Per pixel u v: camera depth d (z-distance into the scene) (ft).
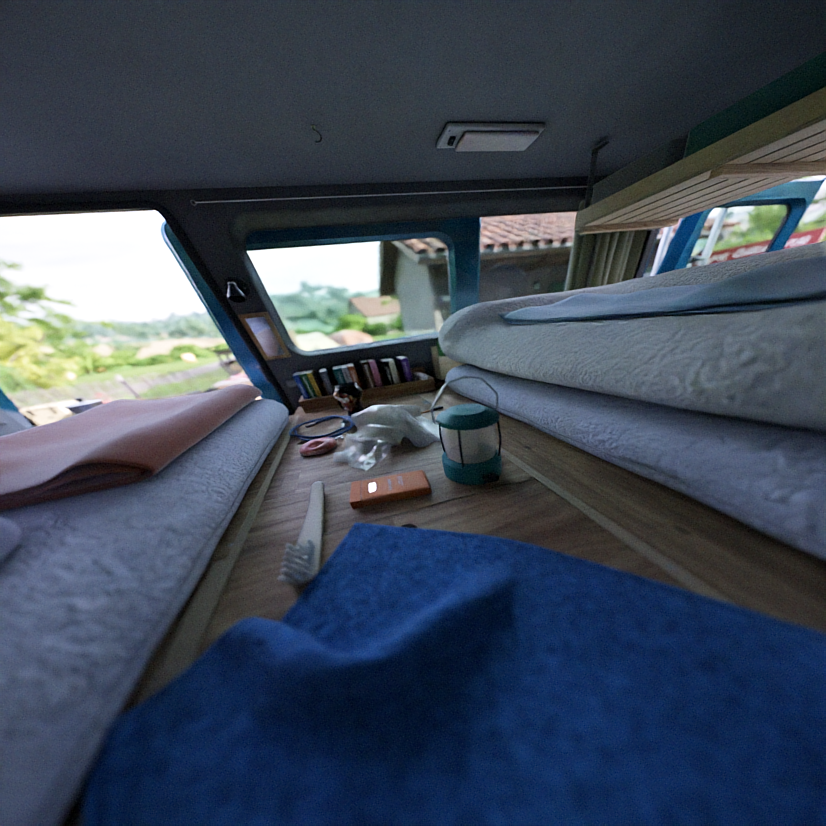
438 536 1.176
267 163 2.128
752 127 1.612
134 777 0.608
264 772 0.591
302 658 0.705
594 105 2.002
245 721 0.673
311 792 0.556
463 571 0.995
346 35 1.312
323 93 1.608
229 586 1.078
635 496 1.272
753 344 0.876
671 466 1.120
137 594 0.802
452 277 3.716
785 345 0.811
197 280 2.942
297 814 0.533
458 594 0.861
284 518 1.450
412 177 2.529
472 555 1.060
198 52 1.300
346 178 2.408
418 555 1.093
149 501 1.125
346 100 1.677
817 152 1.783
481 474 1.446
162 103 1.536
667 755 0.544
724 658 0.674
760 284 1.161
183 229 2.391
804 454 0.871
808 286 1.048
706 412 1.100
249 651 0.795
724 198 2.470
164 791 0.583
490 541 1.114
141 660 0.752
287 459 2.172
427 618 0.779
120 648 0.698
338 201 2.535
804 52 1.775
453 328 2.849
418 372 3.951
